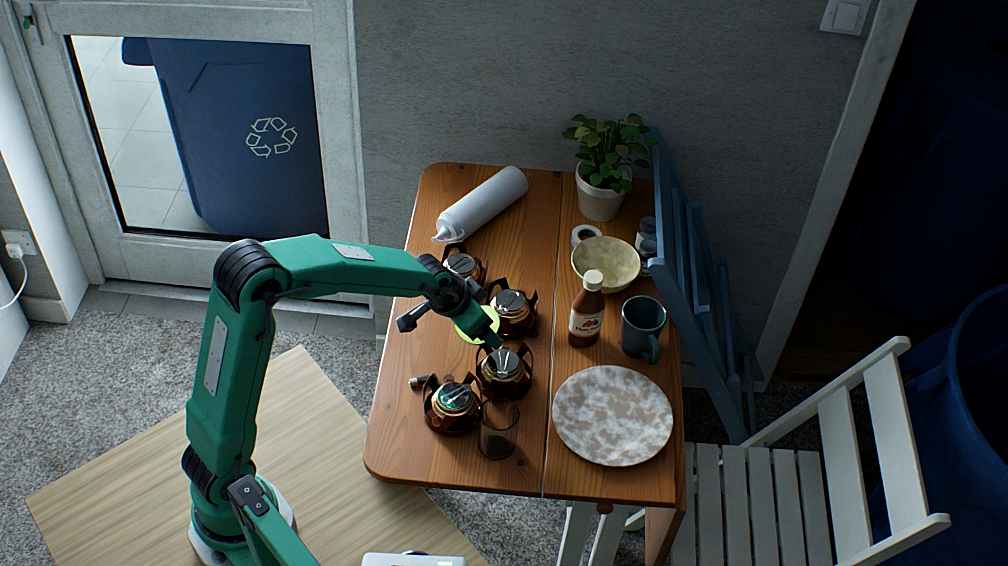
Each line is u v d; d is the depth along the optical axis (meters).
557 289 1.806
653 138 1.834
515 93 1.928
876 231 2.678
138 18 2.043
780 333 2.387
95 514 1.457
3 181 2.217
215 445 1.197
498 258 1.855
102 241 2.607
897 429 1.597
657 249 1.714
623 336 1.673
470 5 1.782
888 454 1.591
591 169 1.864
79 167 2.399
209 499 1.264
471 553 1.463
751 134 1.953
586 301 1.622
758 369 2.439
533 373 1.664
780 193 2.064
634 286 1.822
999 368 2.004
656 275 1.661
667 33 1.792
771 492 1.841
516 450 1.551
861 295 2.856
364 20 1.822
